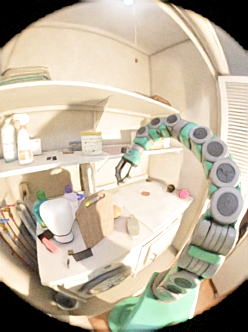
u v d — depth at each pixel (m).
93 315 0.314
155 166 1.336
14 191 0.595
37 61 0.430
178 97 0.895
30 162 0.388
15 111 0.473
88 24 0.412
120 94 0.575
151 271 0.862
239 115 0.423
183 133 0.326
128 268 0.567
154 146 0.791
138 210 0.808
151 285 0.278
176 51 0.689
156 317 0.117
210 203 0.184
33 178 0.690
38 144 0.550
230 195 0.156
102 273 0.480
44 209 0.384
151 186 1.205
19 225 0.547
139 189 1.141
